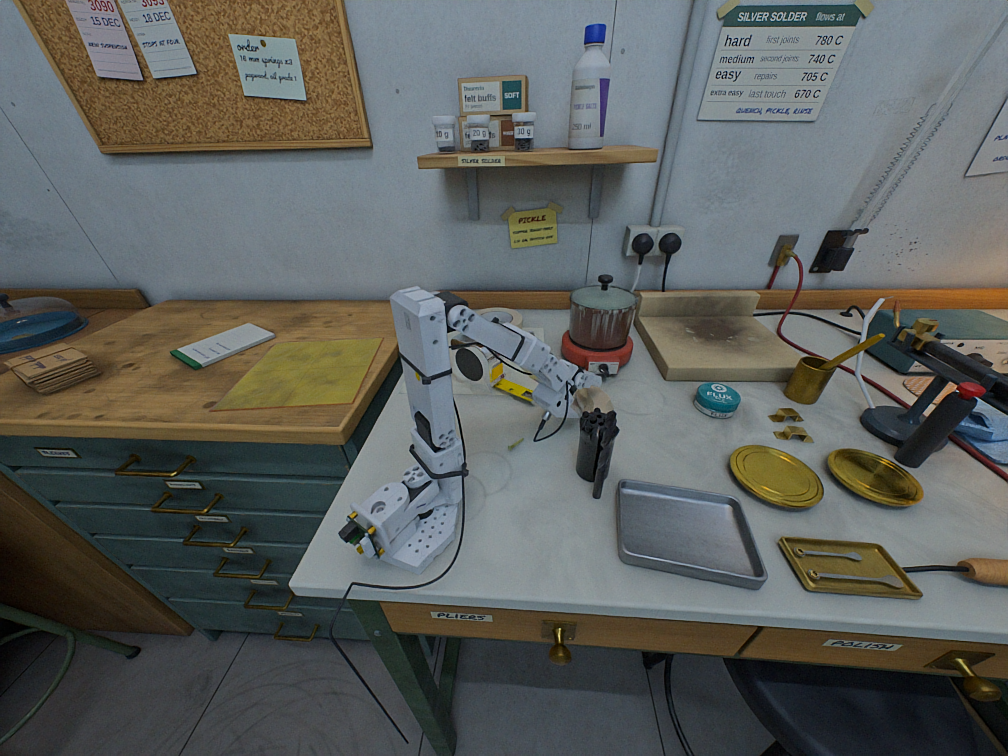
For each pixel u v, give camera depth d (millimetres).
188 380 626
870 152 680
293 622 975
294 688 999
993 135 653
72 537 823
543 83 655
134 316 864
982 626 310
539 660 1034
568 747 889
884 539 375
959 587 336
